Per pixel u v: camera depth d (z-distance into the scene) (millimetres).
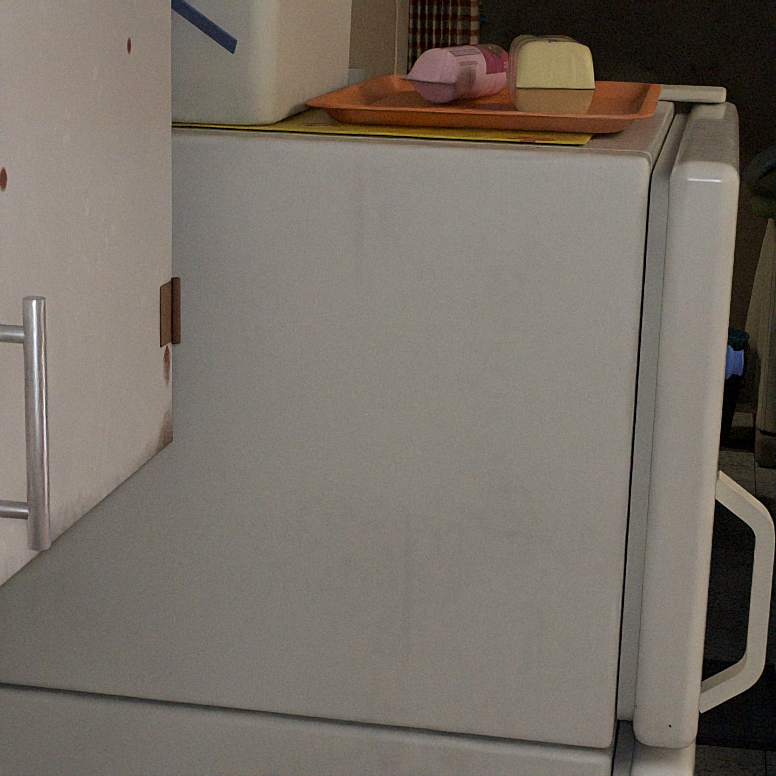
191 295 1332
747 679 1348
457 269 1288
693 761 1385
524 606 1339
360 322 1311
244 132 1340
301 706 1395
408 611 1359
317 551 1361
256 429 1347
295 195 1298
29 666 1434
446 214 1280
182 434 1360
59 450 1058
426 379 1312
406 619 1360
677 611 1317
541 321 1285
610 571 1320
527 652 1348
